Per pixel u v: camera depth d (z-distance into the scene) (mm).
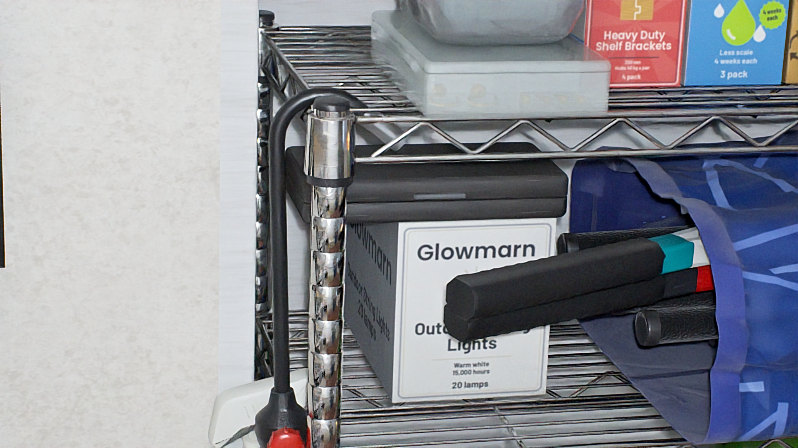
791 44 1415
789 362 1357
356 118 1278
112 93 1378
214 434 1426
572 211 1657
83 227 1404
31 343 1422
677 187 1461
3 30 1346
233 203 1424
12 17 1345
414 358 1450
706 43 1396
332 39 1544
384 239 1463
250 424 1429
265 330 1606
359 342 1573
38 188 1387
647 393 1492
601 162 1643
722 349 1336
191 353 1454
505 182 1419
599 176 1655
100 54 1367
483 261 1438
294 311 1657
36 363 1428
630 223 1676
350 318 1608
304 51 1493
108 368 1442
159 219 1416
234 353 1461
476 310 1267
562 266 1315
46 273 1408
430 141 1702
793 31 1412
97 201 1400
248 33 1387
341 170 1268
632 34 1379
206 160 1410
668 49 1389
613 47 1378
